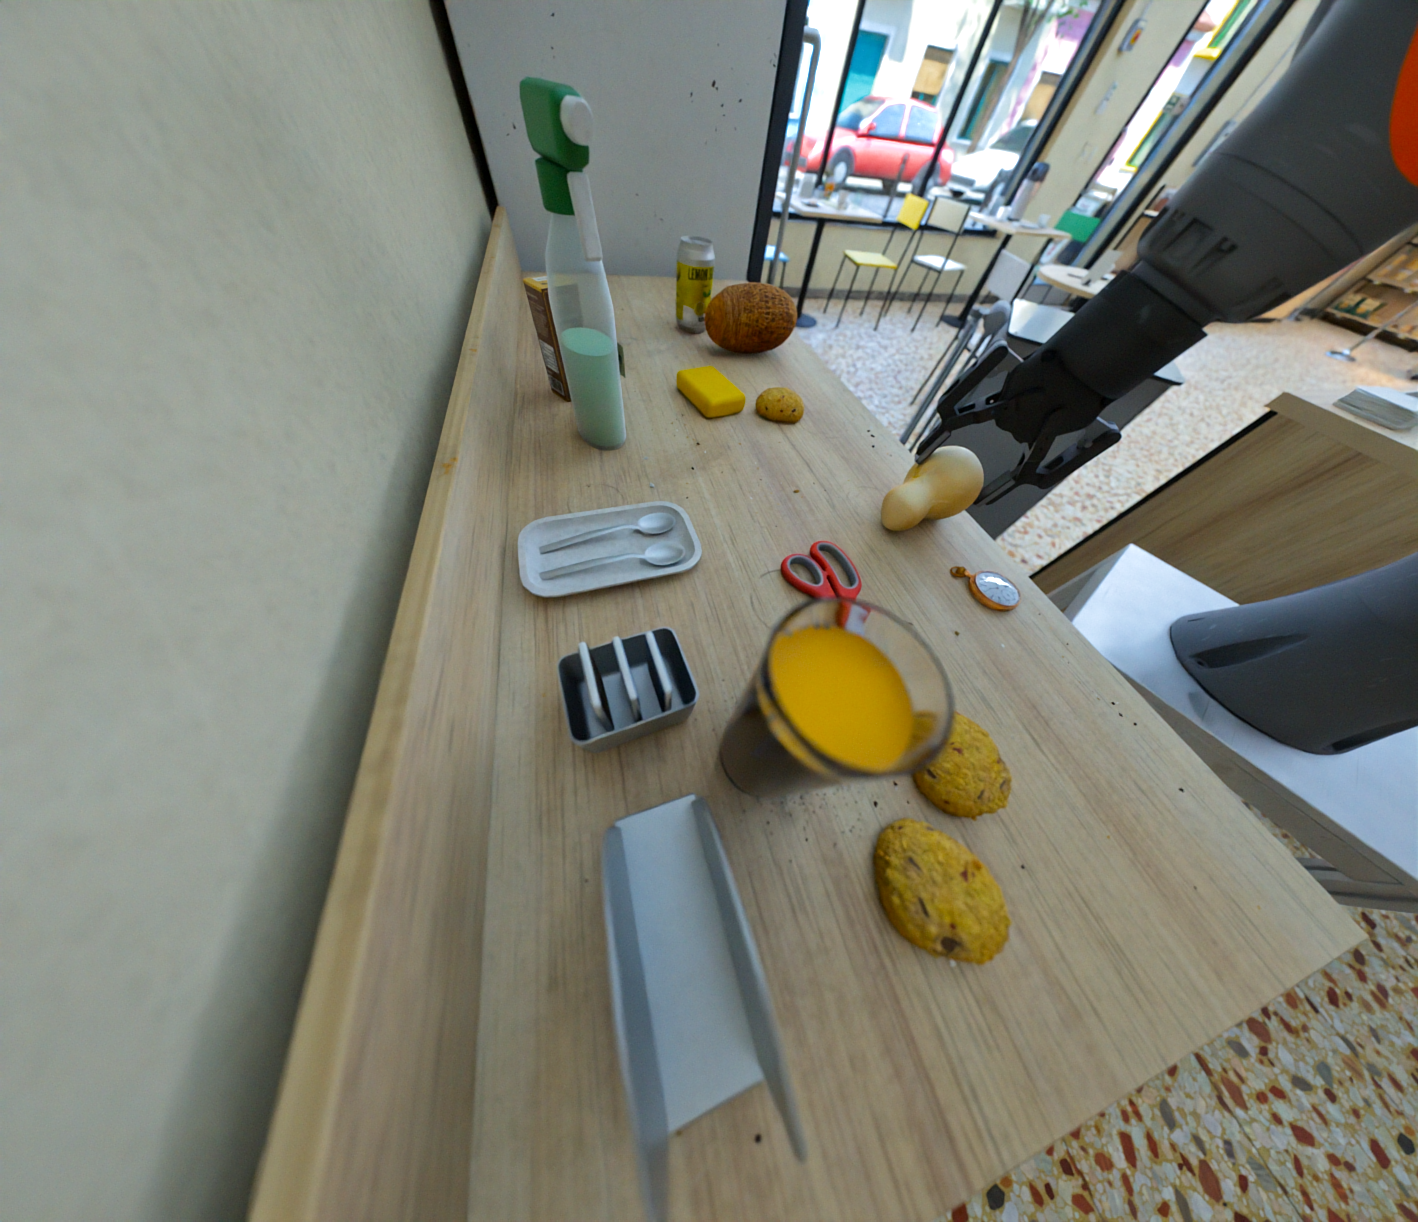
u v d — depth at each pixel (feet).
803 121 2.347
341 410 0.660
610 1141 0.492
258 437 0.490
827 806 0.752
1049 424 0.958
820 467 1.451
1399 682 1.330
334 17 0.867
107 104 0.384
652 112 2.137
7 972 0.244
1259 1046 2.815
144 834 0.319
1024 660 1.010
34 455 0.294
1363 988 3.082
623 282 2.493
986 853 0.731
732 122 2.243
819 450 1.522
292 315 0.584
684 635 0.952
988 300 14.049
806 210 8.286
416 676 0.534
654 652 0.681
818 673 0.441
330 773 0.512
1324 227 0.570
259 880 0.402
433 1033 0.445
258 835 0.408
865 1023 0.579
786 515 1.265
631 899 0.615
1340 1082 2.744
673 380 1.752
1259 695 1.584
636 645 0.809
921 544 1.246
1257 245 0.609
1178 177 12.169
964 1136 0.523
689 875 0.652
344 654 0.572
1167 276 0.711
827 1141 0.509
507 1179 0.468
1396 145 0.504
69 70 0.358
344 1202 0.309
